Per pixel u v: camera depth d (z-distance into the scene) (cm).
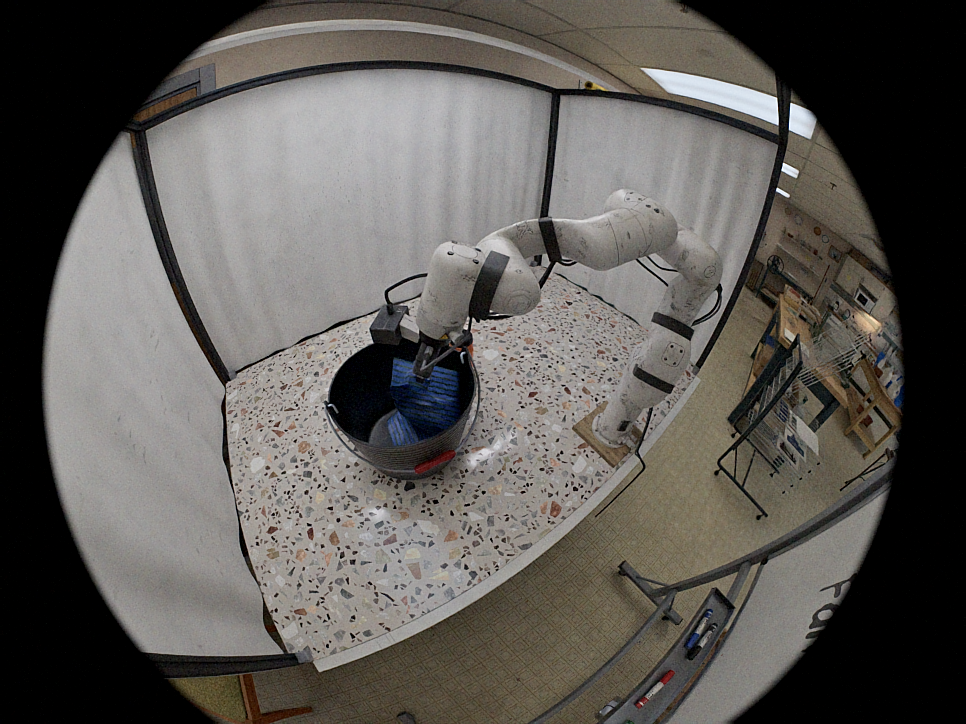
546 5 47.5
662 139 71.7
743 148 47.1
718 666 24.9
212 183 51.1
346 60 62.1
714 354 245.5
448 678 80.7
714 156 58.7
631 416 70.1
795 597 21.4
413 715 64.1
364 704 65.0
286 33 19.9
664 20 33.0
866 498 16.5
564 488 71.6
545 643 93.4
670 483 150.5
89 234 15.7
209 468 55.1
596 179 108.9
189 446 49.0
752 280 426.1
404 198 100.1
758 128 35.9
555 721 60.8
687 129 60.3
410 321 48.0
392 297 127.8
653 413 89.0
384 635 44.3
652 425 85.5
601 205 115.2
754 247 62.1
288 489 66.8
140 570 15.4
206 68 29.1
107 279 24.0
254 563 50.0
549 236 41.7
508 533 63.4
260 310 92.0
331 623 44.0
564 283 149.4
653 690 30.0
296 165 67.1
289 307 100.0
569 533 134.3
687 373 103.9
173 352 54.0
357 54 62.1
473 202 117.7
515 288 37.6
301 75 42.7
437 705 69.5
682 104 52.7
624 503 144.3
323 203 83.6
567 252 43.2
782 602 24.0
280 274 89.8
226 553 43.5
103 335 22.3
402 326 46.7
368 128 71.8
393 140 81.5
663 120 65.6
